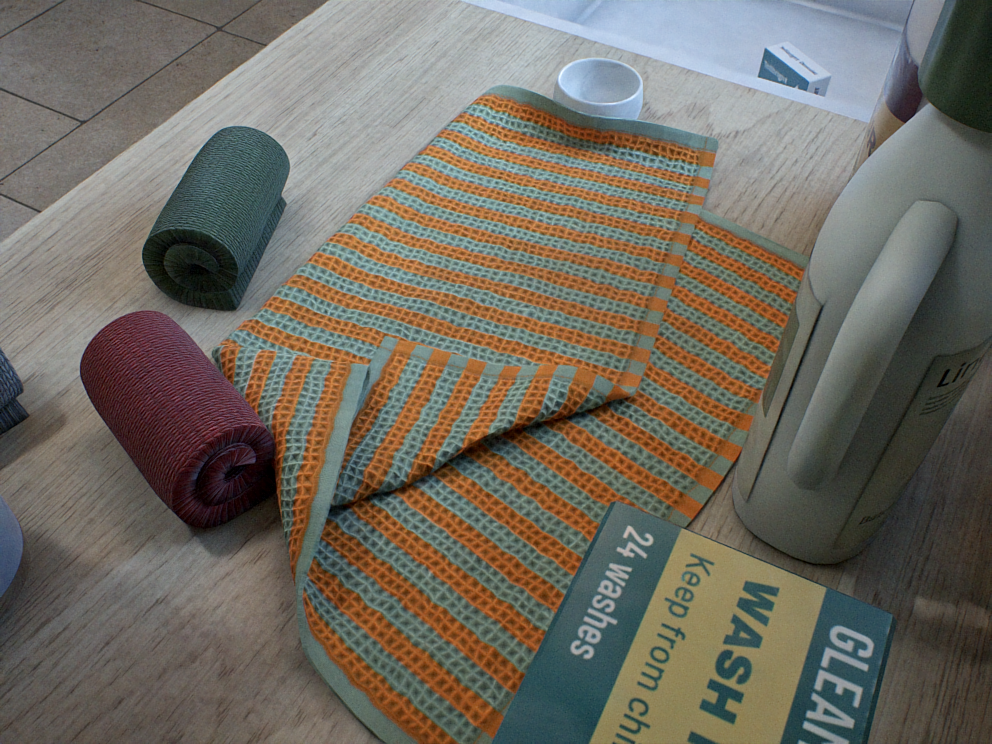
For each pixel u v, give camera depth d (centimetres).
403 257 59.9
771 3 128.2
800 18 125.7
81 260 60.3
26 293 58.3
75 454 50.5
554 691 31.5
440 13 80.2
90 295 58.2
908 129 35.3
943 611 45.0
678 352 55.2
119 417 46.5
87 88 233.7
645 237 61.2
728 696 31.4
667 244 60.8
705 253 60.6
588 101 70.2
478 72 74.4
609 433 51.4
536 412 50.2
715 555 34.8
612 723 30.8
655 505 48.4
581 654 32.3
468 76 74.0
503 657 43.1
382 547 46.7
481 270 59.2
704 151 66.1
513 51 76.4
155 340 48.0
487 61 75.4
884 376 36.4
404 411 51.6
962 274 33.4
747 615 33.3
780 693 31.5
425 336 55.5
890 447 39.1
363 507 48.2
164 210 55.6
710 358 54.9
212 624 44.3
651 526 35.6
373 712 41.4
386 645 43.4
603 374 53.8
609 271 59.0
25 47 245.5
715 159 67.4
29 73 237.8
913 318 34.2
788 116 70.9
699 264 60.0
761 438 43.6
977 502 48.9
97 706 41.8
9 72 238.0
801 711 31.1
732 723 30.9
